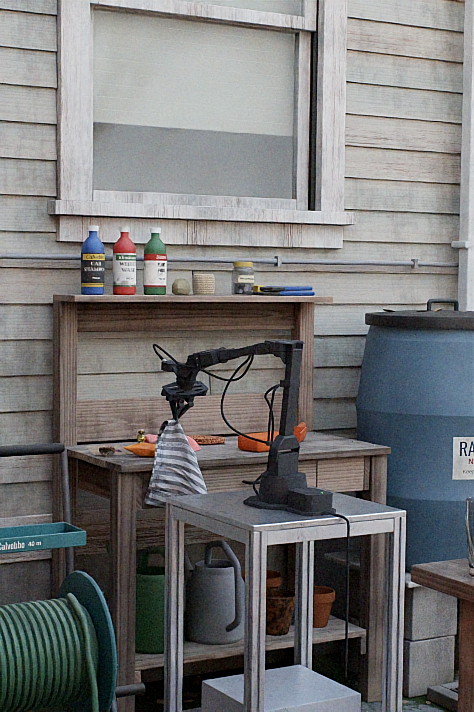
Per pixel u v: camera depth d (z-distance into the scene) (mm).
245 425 4573
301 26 4692
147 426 4384
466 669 2644
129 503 3835
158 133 4968
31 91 4190
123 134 4896
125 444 4252
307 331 4635
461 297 5004
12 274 4195
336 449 4198
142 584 4001
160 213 4371
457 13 5013
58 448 3676
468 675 2639
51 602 3425
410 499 4358
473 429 4325
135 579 3860
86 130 4256
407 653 4359
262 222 4637
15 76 4153
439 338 4334
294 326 4651
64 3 4192
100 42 4434
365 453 4221
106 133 4862
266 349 3581
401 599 3556
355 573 4624
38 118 4199
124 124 4896
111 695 3335
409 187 4953
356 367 4886
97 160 4851
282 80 4788
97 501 4386
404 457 4368
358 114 4811
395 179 4909
